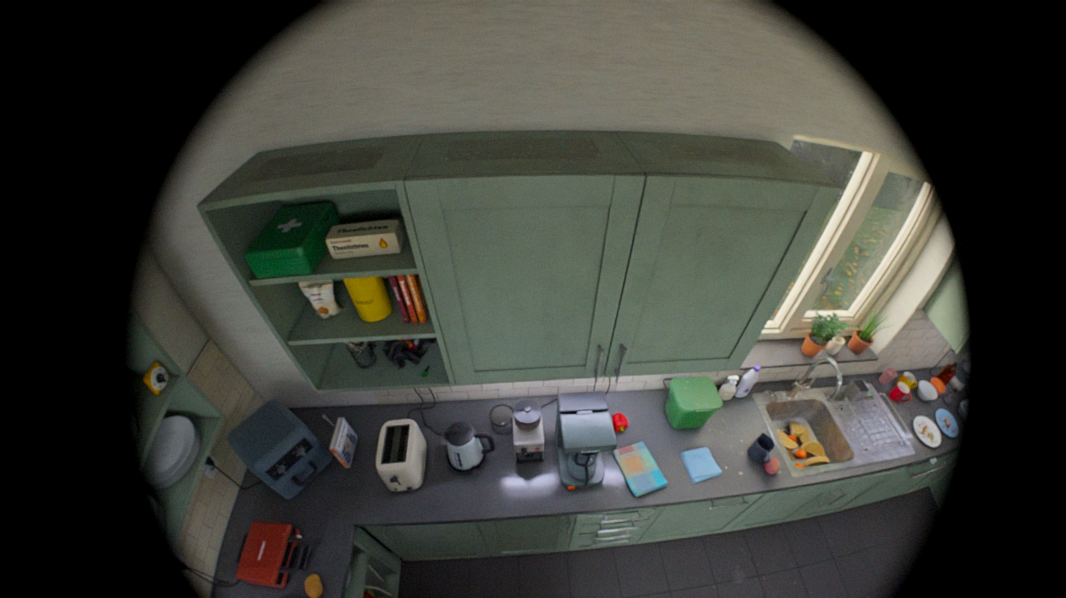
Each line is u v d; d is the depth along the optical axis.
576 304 1.063
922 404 1.919
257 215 0.930
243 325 1.400
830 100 0.941
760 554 2.225
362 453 1.684
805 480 1.625
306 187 0.738
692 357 1.294
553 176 0.776
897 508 2.377
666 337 1.204
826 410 1.910
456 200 0.796
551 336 1.154
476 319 1.073
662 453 1.721
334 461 1.650
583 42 0.834
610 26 0.809
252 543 1.282
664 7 0.776
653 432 1.796
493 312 1.059
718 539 2.298
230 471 1.488
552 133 0.971
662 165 0.833
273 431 1.396
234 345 1.476
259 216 0.939
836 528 2.315
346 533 1.437
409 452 1.492
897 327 1.796
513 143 0.908
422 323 1.134
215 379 1.444
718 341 1.241
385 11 0.734
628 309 1.085
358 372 1.297
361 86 0.856
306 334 1.093
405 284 1.026
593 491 1.593
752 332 1.209
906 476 1.948
